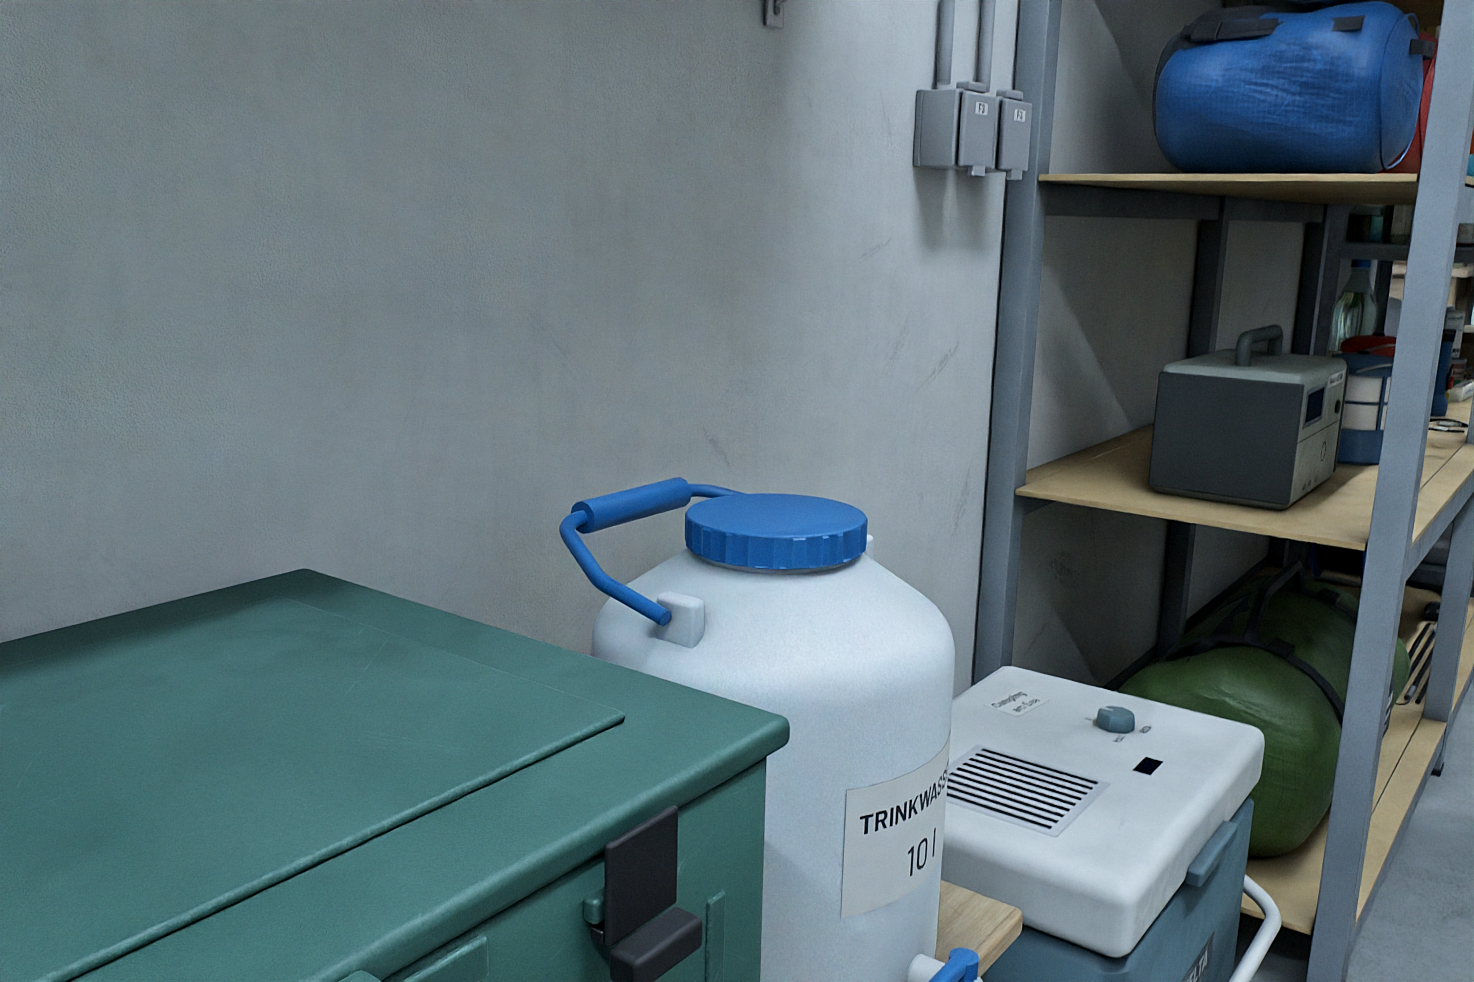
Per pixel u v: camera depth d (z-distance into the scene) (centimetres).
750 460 119.5
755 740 53.0
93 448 68.2
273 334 76.1
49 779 46.5
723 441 115.5
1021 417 159.9
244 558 76.8
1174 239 211.9
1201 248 221.5
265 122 73.6
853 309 130.6
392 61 80.0
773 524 73.8
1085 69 170.3
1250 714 157.1
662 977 50.4
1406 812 178.0
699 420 112.0
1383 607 136.8
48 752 48.8
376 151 80.1
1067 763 121.9
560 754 50.7
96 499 68.8
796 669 67.7
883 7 126.5
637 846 45.6
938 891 78.8
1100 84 175.4
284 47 73.8
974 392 157.4
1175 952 112.9
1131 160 189.7
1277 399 148.6
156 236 69.3
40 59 63.1
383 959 37.7
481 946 40.9
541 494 97.1
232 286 73.4
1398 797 182.3
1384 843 168.7
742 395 116.8
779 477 124.0
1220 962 129.8
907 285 139.2
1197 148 147.7
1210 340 223.3
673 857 47.6
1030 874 103.8
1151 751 125.1
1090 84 172.5
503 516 94.1
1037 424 175.5
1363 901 154.1
